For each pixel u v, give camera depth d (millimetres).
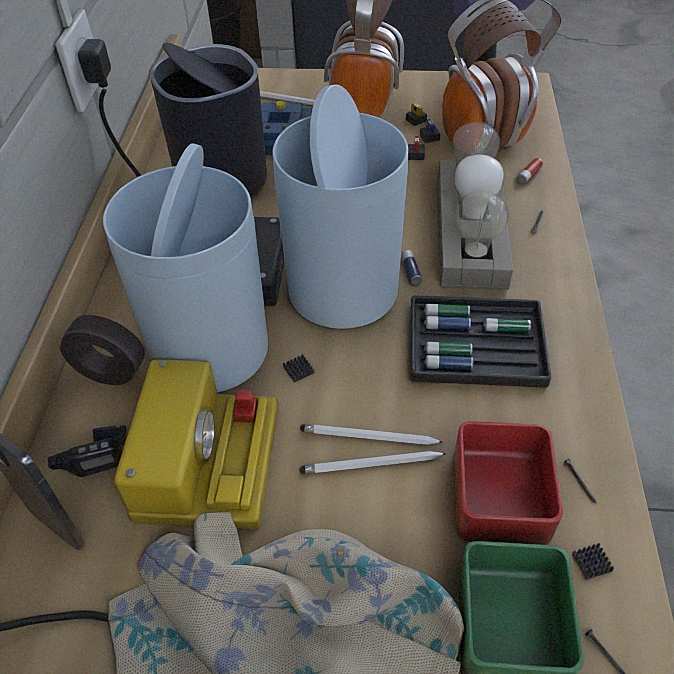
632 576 631
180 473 623
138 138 1004
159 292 647
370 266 754
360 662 581
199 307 663
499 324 803
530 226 936
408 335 819
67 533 627
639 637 597
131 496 634
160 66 902
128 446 641
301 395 767
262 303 746
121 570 645
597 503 677
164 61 906
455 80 980
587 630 601
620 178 2456
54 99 796
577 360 789
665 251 2215
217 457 684
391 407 754
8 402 695
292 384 777
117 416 755
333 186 692
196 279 637
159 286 641
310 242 730
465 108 971
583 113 2719
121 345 727
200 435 655
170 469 625
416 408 753
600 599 618
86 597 630
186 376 692
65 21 798
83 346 766
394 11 2534
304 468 700
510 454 708
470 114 968
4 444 553
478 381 766
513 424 677
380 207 701
